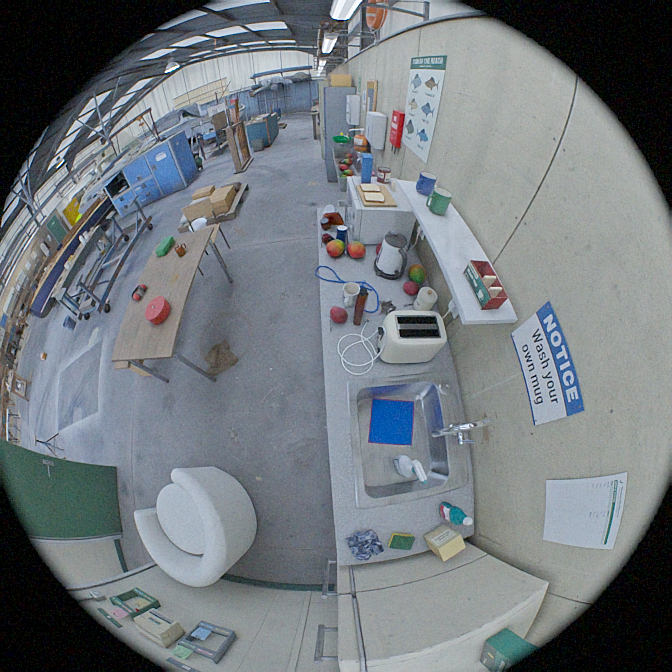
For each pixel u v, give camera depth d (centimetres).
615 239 14.3
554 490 31.6
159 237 292.5
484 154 47.7
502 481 56.5
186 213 191.1
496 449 63.6
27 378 162.6
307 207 295.7
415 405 107.2
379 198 105.8
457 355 95.3
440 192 69.7
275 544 130.5
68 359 193.1
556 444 36.0
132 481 138.8
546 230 35.6
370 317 108.4
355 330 105.4
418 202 77.3
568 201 24.4
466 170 61.4
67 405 160.8
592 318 26.3
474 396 81.4
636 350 13.2
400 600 36.6
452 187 75.1
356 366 98.2
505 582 25.8
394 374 96.5
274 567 120.2
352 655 14.4
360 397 104.3
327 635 51.4
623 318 16.7
